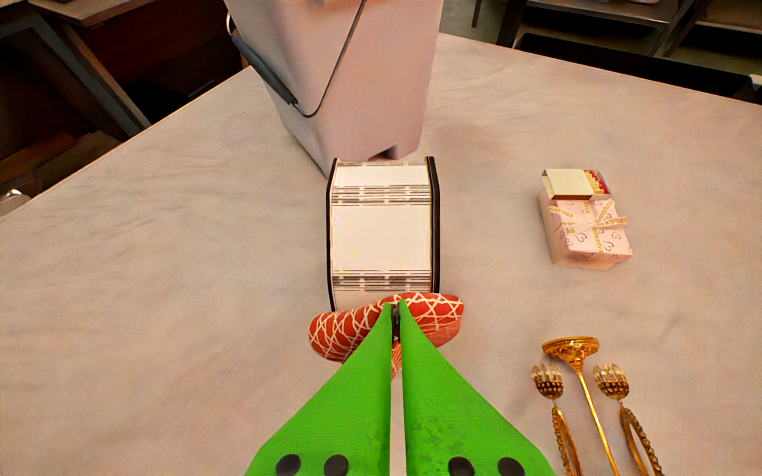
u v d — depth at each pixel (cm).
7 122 127.5
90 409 33.7
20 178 127.2
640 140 56.5
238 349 36.9
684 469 29.2
